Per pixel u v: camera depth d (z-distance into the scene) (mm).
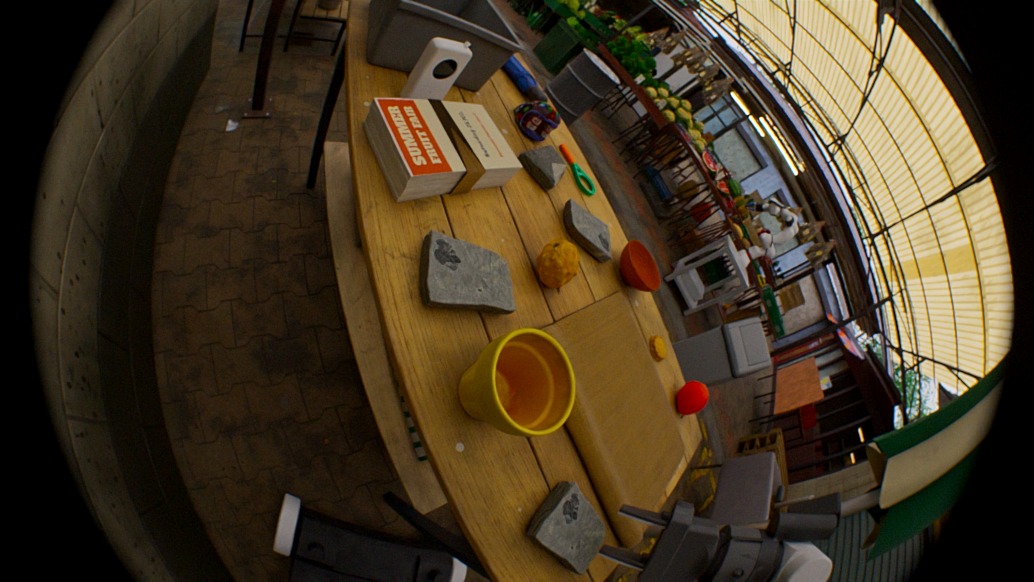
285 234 933
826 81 1848
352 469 776
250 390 668
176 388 477
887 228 1694
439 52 367
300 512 593
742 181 7677
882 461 237
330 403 832
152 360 427
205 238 699
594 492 371
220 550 316
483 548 249
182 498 297
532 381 334
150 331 446
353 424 851
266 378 721
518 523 287
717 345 1693
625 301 608
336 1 1065
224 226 765
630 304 631
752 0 2102
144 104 273
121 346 261
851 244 2598
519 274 459
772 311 2530
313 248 994
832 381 3801
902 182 1251
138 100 228
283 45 1145
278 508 552
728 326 1664
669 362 649
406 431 745
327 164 898
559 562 285
